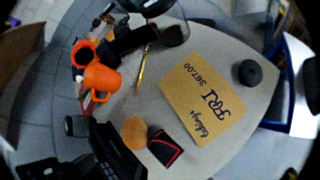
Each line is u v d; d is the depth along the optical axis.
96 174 0.135
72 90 0.527
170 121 0.200
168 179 0.168
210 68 0.171
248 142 0.544
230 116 0.137
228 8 0.702
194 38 0.209
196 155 0.158
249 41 0.666
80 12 0.756
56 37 0.714
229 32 0.794
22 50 0.168
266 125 0.253
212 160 0.141
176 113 0.197
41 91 0.297
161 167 0.184
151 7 0.136
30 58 0.301
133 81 0.272
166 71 0.228
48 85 0.367
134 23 0.347
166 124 0.202
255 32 0.620
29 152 0.088
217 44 0.179
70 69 0.689
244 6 0.575
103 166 0.165
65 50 0.884
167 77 0.212
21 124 0.110
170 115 0.202
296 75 0.087
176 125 0.192
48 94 0.333
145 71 0.259
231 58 0.160
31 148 0.106
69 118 0.241
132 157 0.209
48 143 0.185
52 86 0.392
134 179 0.067
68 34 0.822
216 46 0.180
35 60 0.349
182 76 0.196
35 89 0.262
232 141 0.132
